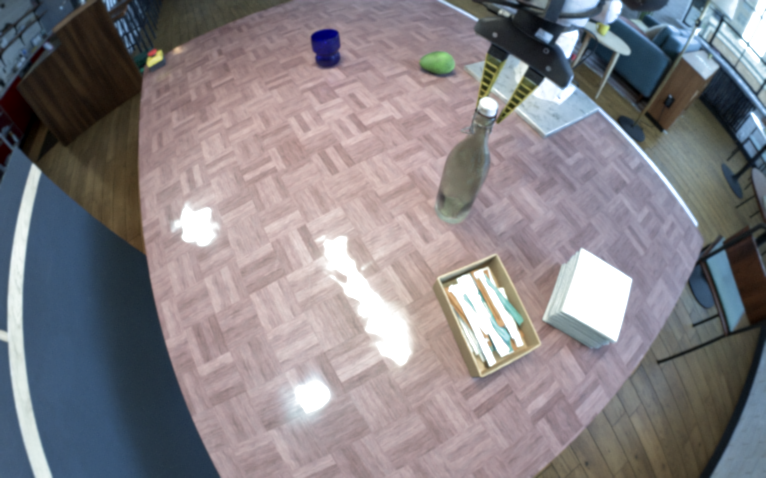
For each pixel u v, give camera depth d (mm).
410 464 378
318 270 525
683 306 1106
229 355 456
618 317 386
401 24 937
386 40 875
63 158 1747
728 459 468
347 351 463
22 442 150
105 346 532
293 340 470
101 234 711
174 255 540
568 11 187
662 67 1425
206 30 2491
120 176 1568
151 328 794
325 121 691
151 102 795
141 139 709
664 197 596
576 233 550
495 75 315
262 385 435
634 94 1967
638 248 530
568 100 727
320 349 464
